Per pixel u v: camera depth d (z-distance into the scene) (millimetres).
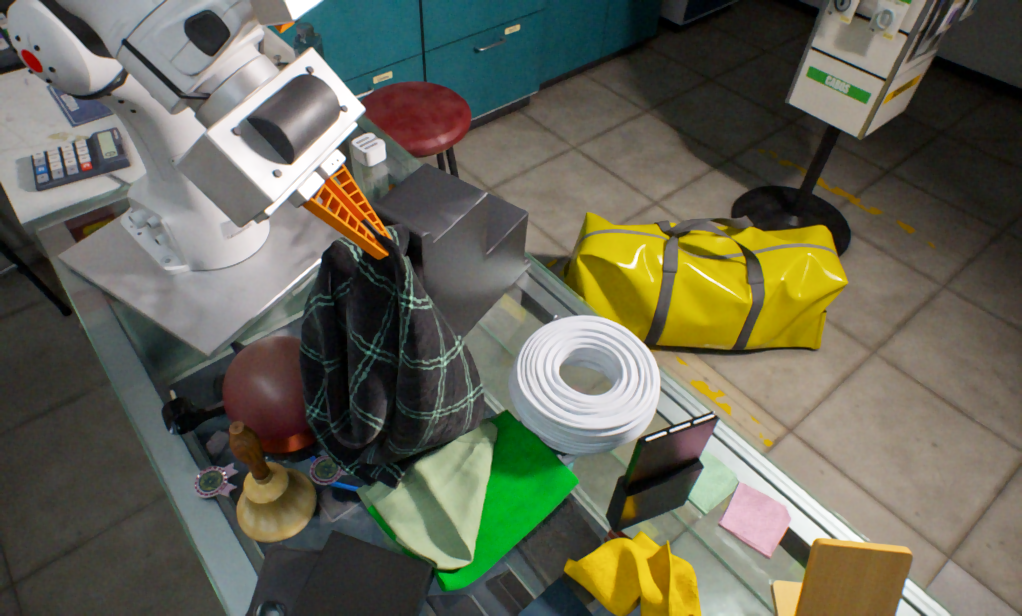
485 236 767
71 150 1093
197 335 834
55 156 1076
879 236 2409
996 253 2356
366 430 580
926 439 1841
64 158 1074
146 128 757
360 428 580
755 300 1842
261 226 946
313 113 462
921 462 1792
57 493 1695
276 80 469
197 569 1572
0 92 1229
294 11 360
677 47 3352
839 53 1887
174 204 847
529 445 721
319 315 578
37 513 1659
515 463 720
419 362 577
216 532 684
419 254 661
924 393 1945
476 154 2709
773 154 2742
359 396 574
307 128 457
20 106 1199
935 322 2132
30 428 1822
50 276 2212
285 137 440
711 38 3423
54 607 1510
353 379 573
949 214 2498
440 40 2360
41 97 1221
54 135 1141
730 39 3419
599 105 2973
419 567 613
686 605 626
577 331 792
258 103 453
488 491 699
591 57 3050
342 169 515
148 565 1576
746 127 2873
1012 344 2075
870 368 2004
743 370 1993
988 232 2432
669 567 637
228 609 633
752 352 2040
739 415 1885
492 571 1093
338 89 508
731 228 1971
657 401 739
